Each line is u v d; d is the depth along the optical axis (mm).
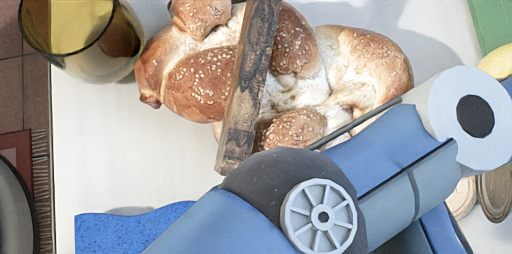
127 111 419
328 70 357
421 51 400
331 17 417
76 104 427
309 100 346
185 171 401
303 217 100
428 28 404
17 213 1139
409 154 119
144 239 365
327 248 99
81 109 425
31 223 1184
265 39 320
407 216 116
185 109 357
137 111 418
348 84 356
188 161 403
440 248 126
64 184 411
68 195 409
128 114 419
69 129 422
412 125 123
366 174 114
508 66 310
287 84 349
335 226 101
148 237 365
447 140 120
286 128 328
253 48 318
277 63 339
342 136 353
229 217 100
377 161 117
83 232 372
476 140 123
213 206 104
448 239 132
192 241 98
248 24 318
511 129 127
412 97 132
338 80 354
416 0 411
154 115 416
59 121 425
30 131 1297
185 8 366
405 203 114
